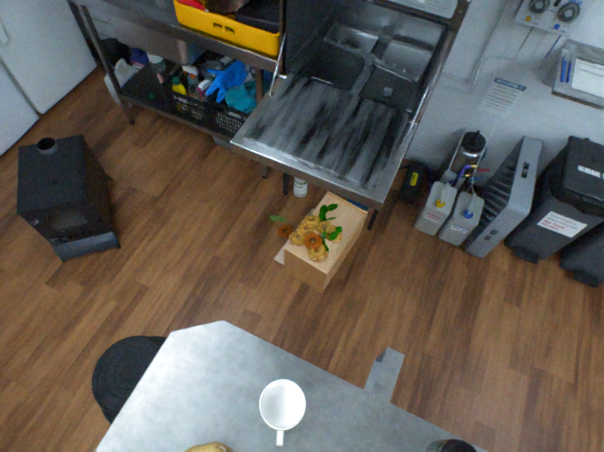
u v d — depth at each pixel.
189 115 2.256
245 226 2.271
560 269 2.209
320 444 0.945
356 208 2.063
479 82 1.954
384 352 1.106
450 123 2.216
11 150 2.481
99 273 2.094
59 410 1.764
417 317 2.040
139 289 2.059
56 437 1.711
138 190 2.367
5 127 2.357
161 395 0.985
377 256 2.207
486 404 1.843
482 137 2.106
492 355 1.957
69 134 2.563
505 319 2.052
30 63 2.362
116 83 2.335
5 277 2.064
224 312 2.015
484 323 2.037
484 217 2.346
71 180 1.858
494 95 1.971
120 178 2.405
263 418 0.896
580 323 2.057
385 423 0.973
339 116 1.483
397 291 2.107
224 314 2.009
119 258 2.142
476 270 2.186
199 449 0.892
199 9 1.672
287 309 2.035
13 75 2.328
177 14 1.688
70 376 1.836
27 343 1.902
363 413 0.982
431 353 1.951
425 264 2.193
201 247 2.193
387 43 1.847
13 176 2.383
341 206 2.079
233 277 2.112
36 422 1.737
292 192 2.401
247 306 2.035
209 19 1.632
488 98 1.997
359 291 2.099
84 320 1.968
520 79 1.855
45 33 2.373
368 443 0.950
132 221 2.259
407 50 1.824
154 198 2.342
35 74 2.419
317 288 2.068
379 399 1.000
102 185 2.141
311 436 0.953
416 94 1.559
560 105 1.870
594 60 1.635
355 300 2.073
